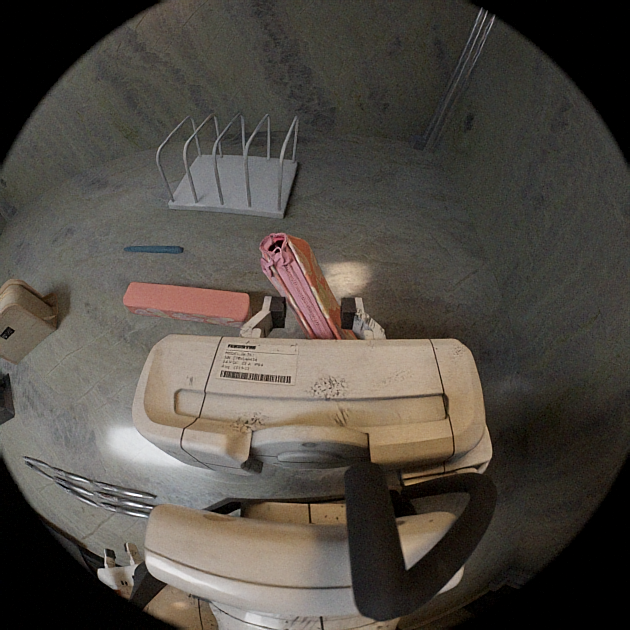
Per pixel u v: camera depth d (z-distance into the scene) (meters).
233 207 0.468
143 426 0.099
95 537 0.205
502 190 0.435
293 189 0.522
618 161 0.107
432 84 0.452
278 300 0.187
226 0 0.193
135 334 0.377
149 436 0.096
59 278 0.386
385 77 0.451
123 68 0.268
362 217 0.514
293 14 0.269
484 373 0.424
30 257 0.388
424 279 0.478
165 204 0.478
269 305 0.183
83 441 0.288
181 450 0.098
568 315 0.307
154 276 0.418
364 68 0.428
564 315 0.317
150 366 0.128
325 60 0.406
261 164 0.520
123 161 0.527
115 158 0.528
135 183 0.496
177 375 0.130
